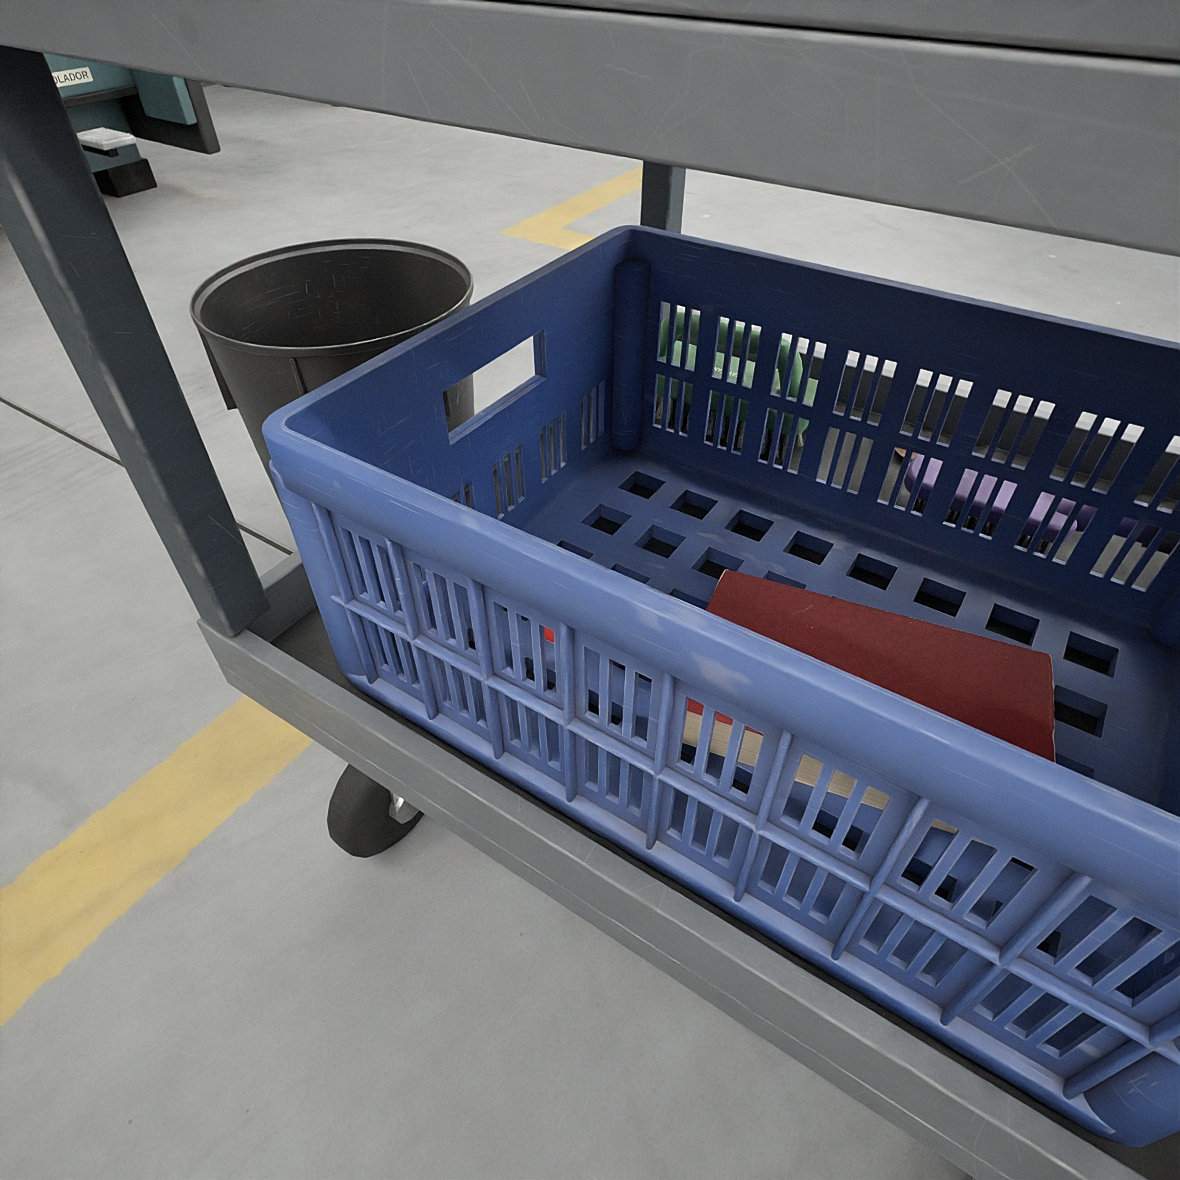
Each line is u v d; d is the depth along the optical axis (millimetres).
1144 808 185
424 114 146
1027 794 194
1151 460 395
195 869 560
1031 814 197
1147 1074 237
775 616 417
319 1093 458
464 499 443
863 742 216
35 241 267
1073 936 318
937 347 421
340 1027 484
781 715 229
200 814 593
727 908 321
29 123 250
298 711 410
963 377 422
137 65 182
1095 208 98
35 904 541
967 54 96
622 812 339
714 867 321
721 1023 486
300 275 750
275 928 529
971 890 238
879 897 258
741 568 484
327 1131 444
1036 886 221
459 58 135
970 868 339
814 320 451
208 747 638
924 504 552
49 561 808
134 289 298
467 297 651
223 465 938
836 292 434
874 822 356
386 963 512
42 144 255
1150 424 385
